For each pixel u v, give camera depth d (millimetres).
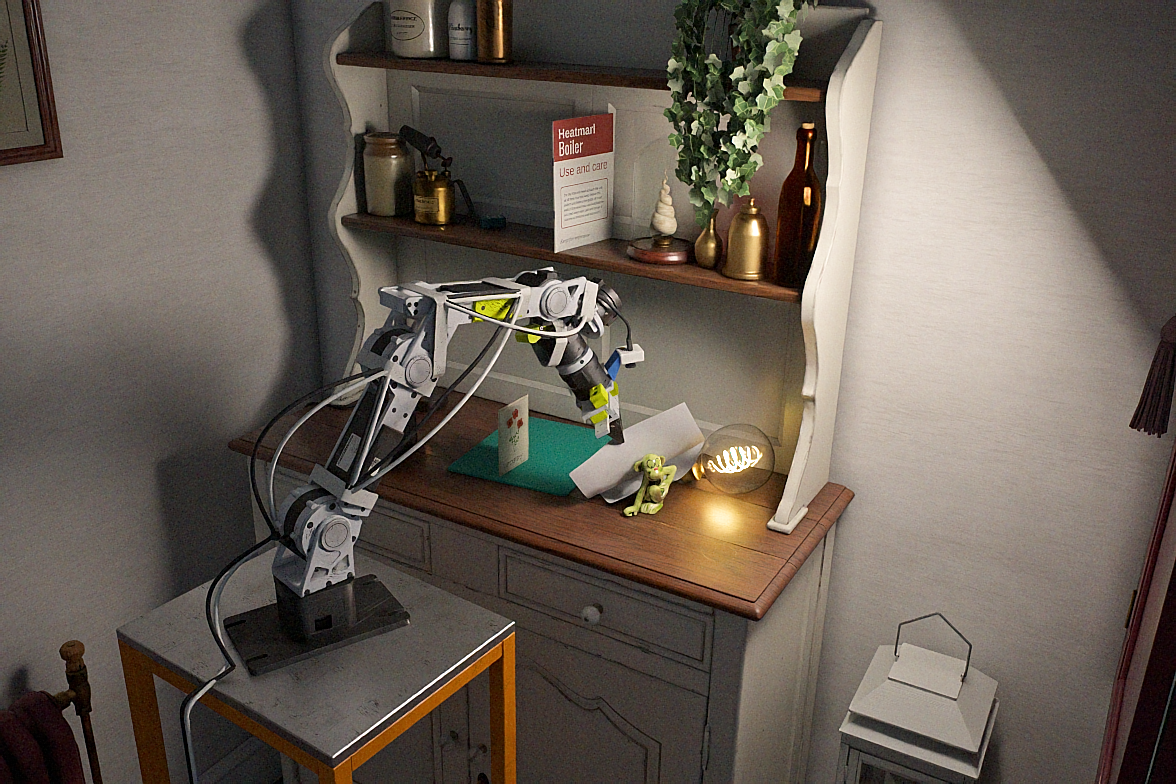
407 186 1918
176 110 1884
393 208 1911
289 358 2255
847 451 1751
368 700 1223
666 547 1548
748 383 1769
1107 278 1465
